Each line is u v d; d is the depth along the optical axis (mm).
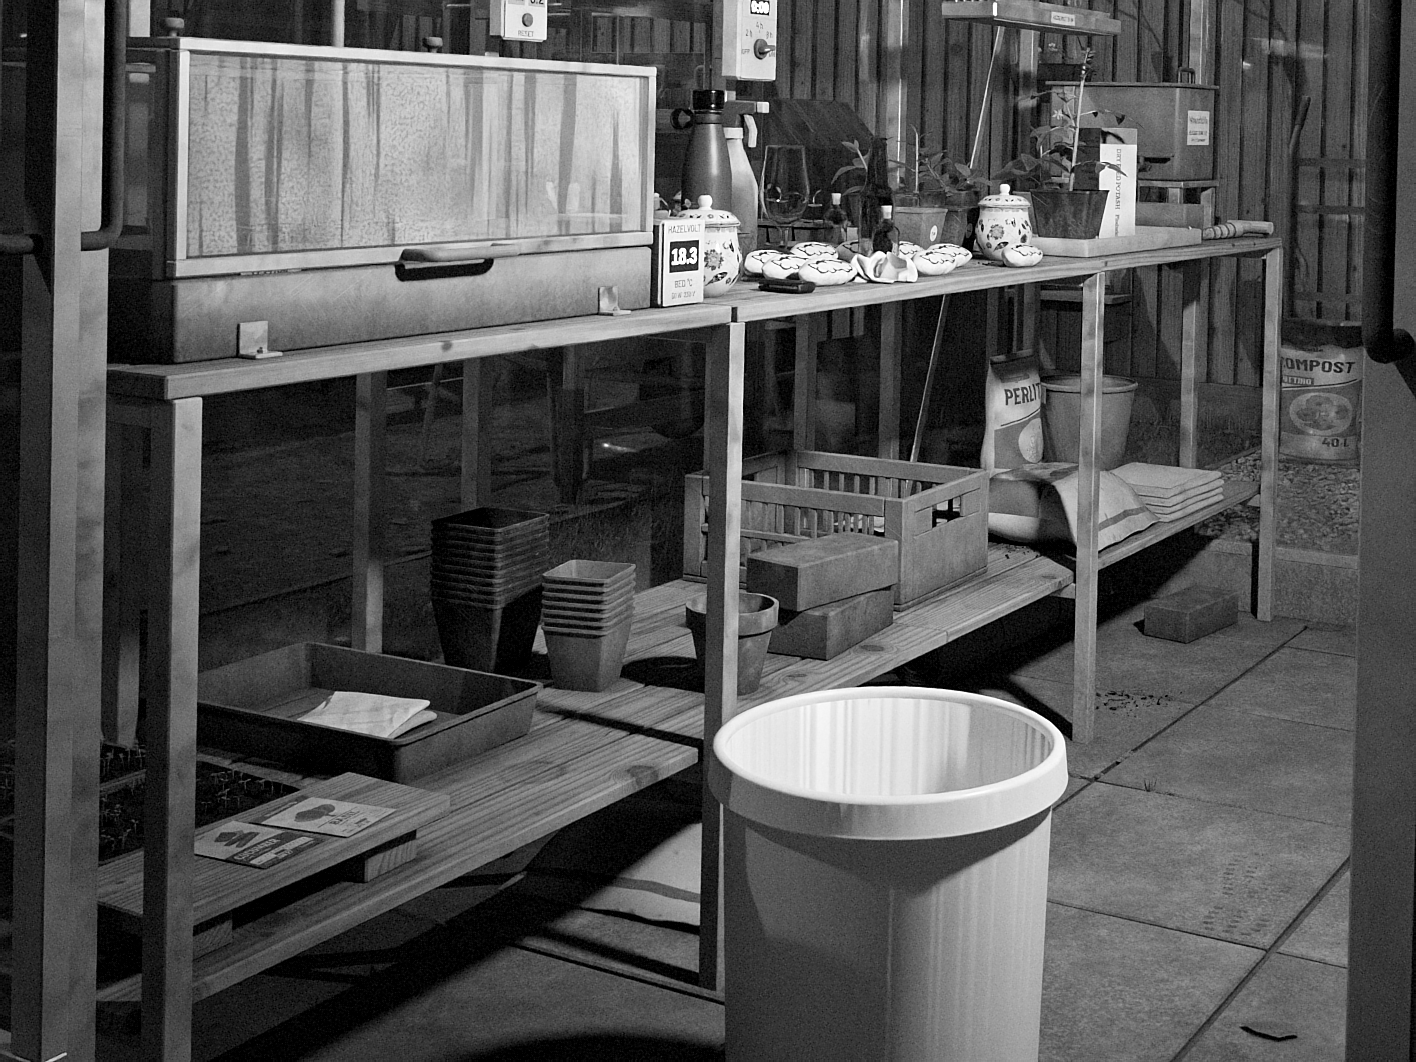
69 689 1298
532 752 2187
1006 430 3752
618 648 2455
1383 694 866
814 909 1658
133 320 1598
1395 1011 864
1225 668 3592
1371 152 825
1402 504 862
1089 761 3035
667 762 2166
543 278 1984
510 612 2477
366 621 2451
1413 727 860
